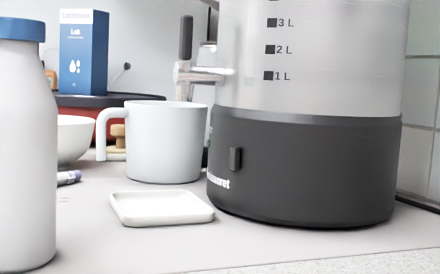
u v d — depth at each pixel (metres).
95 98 0.958
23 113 0.363
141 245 0.454
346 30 0.500
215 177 0.578
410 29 0.725
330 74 0.504
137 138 0.701
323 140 0.508
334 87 0.506
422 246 0.497
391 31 0.524
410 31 0.725
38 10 1.230
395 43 0.531
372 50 0.512
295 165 0.513
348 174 0.517
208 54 0.874
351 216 0.524
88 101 0.956
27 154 0.368
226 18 0.563
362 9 0.501
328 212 0.517
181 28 0.547
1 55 0.365
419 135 0.707
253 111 0.530
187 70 0.547
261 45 0.520
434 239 0.522
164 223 0.513
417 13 0.713
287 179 0.516
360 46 0.506
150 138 0.692
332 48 0.501
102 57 1.118
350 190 0.520
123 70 1.326
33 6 1.225
